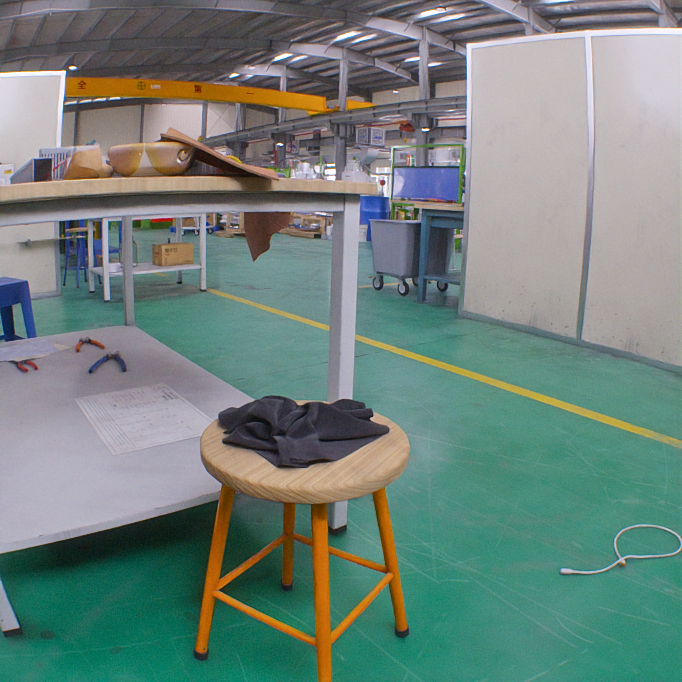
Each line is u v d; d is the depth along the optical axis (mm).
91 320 3429
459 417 2035
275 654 878
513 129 3248
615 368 2693
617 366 2730
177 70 23467
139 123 32431
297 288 4796
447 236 4688
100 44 16533
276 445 723
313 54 22100
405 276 4546
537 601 1010
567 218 3068
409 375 2520
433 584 1092
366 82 29553
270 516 1353
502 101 3265
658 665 756
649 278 2695
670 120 2386
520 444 1797
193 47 18837
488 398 2239
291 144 28822
